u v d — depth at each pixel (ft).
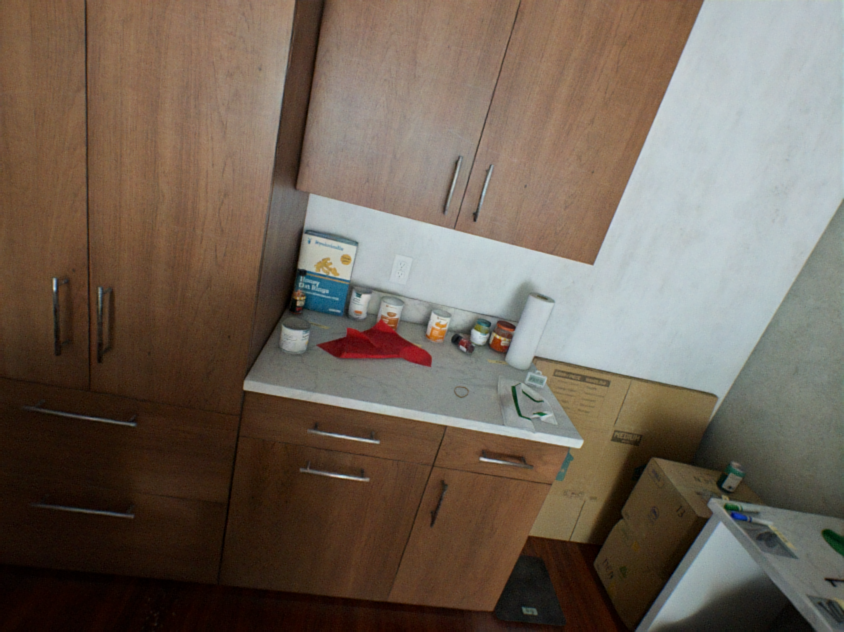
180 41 2.796
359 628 4.949
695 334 6.338
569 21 3.753
